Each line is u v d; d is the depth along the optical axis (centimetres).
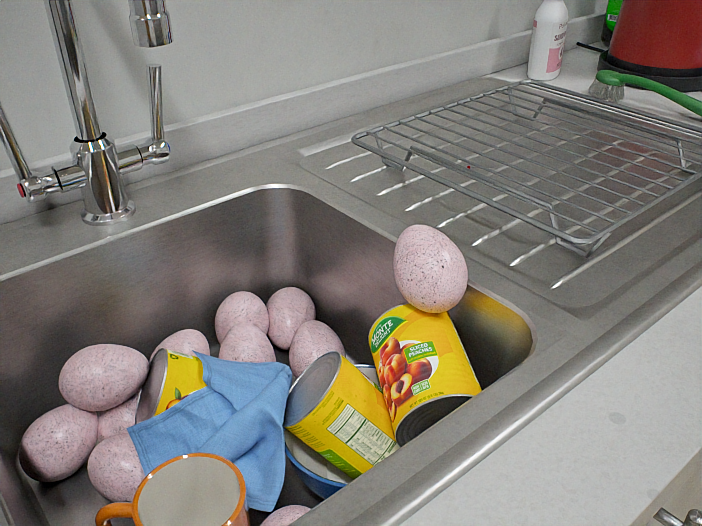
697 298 51.7
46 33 61.4
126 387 56.3
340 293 69.8
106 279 62.1
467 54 97.6
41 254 58.6
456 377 48.3
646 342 47.2
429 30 94.0
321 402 50.0
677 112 87.5
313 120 83.8
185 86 73.1
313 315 72.6
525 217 55.8
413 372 49.1
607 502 35.8
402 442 49.6
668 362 45.4
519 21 106.4
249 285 73.7
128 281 63.7
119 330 65.0
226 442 50.9
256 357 63.6
